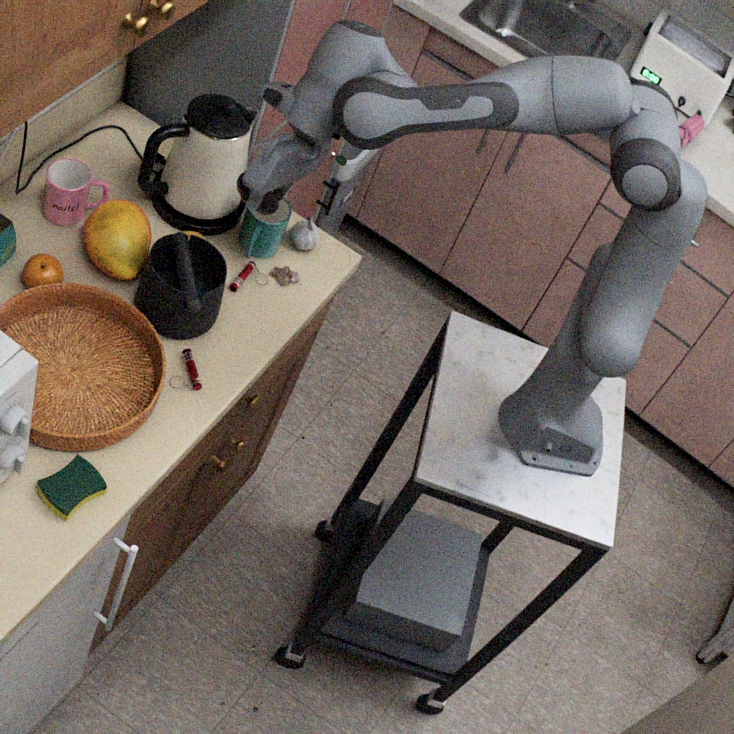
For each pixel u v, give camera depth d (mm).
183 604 2496
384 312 3172
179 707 2324
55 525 1586
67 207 1933
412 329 3144
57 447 1657
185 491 2038
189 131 1884
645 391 2843
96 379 1759
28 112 1370
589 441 1741
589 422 1738
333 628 2261
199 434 1725
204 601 2508
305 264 1992
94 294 1825
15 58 1271
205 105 1898
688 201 1345
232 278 1946
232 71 2026
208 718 2313
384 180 3102
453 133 2844
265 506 2698
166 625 2455
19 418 1447
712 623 2577
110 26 1417
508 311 3051
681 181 1344
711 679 1686
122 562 1943
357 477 2423
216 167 1903
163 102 2195
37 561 1544
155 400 1693
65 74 1389
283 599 2533
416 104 1387
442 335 1997
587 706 2397
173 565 2561
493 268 3004
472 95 1357
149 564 2196
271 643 2453
